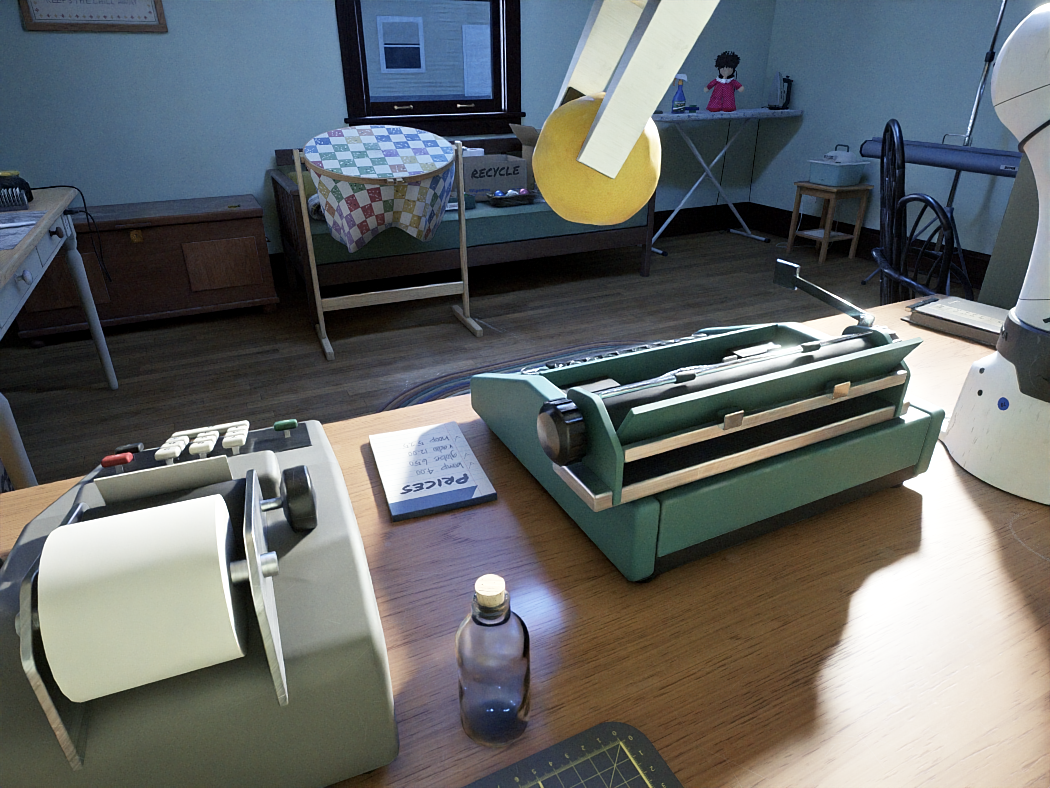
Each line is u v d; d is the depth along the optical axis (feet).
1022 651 1.357
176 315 10.176
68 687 0.743
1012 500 1.834
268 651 0.859
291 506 1.048
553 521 1.764
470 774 1.128
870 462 1.720
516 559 1.627
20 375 8.721
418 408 2.365
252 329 10.235
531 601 1.497
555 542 1.685
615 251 14.522
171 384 8.432
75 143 10.137
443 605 1.488
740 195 16.335
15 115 9.692
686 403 1.328
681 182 15.402
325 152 8.547
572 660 1.346
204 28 10.277
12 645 0.907
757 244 15.023
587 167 0.807
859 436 1.667
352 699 1.003
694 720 1.219
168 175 10.845
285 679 0.929
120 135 10.347
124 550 0.771
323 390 8.240
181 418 7.593
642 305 11.150
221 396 8.106
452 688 1.287
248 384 8.415
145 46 10.043
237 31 10.480
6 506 1.842
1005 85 1.723
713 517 1.515
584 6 12.763
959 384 2.513
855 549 1.651
